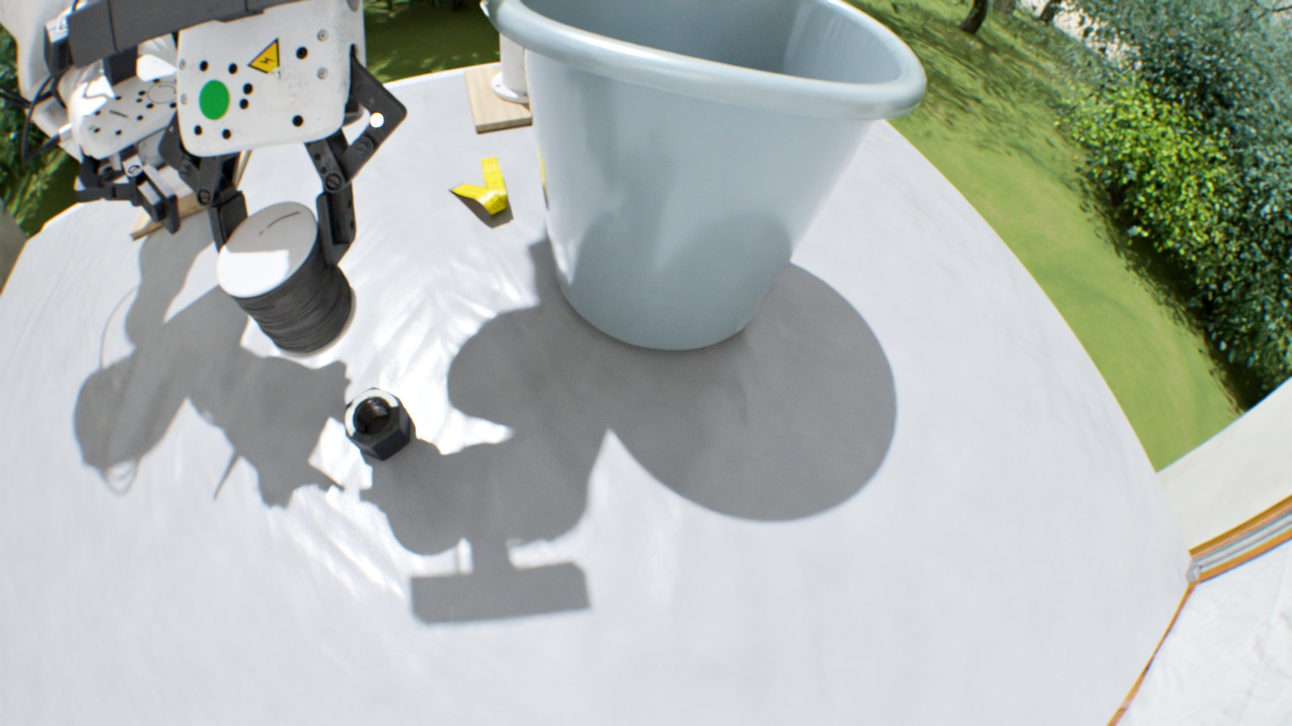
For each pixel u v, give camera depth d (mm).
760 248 315
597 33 362
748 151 236
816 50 348
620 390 404
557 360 412
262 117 166
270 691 225
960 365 470
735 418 403
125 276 393
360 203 494
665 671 287
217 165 175
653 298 354
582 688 274
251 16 135
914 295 519
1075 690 273
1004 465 406
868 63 303
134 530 254
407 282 439
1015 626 314
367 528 311
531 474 355
